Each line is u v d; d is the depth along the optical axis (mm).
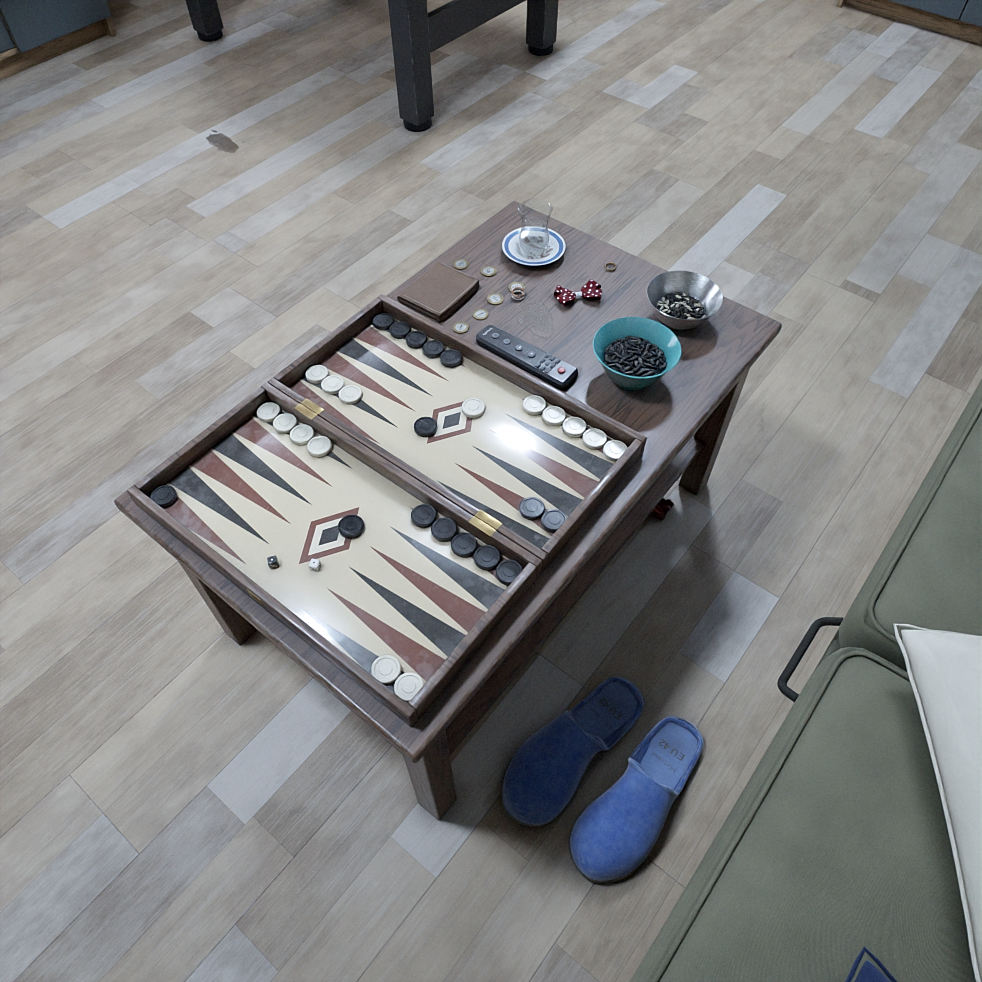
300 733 1282
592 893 1137
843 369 1780
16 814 1206
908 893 727
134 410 1716
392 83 2598
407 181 2246
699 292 1249
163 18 2921
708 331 1233
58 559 1486
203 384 1762
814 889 736
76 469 1617
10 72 2650
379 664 882
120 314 1908
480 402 1123
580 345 1215
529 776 1177
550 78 2613
